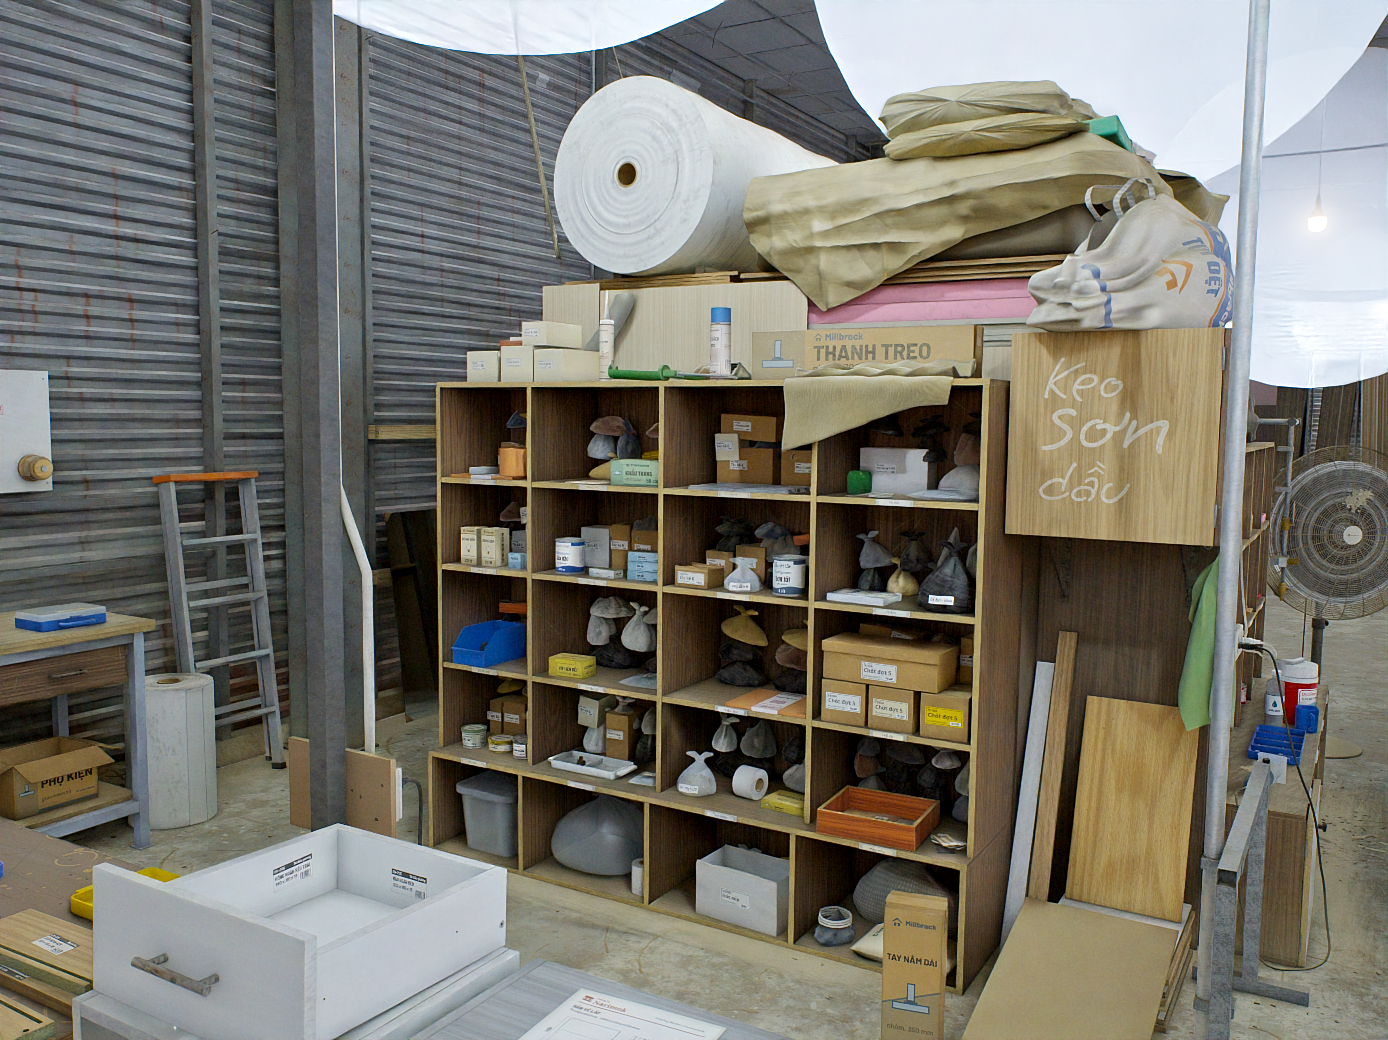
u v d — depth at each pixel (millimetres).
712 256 4417
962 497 3237
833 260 3912
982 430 3126
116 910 1441
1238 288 2450
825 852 3652
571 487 3856
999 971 3087
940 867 3698
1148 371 3057
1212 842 2556
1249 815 2791
